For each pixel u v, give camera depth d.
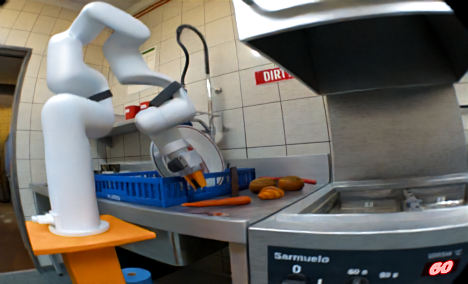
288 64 0.673
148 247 0.766
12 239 1.832
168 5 1.651
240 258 0.460
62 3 1.473
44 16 1.378
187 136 0.940
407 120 0.769
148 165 1.623
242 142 1.269
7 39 1.147
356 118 0.886
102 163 1.927
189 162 0.615
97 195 0.845
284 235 0.387
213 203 0.638
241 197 0.647
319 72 0.949
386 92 0.812
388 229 0.303
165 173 0.833
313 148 1.074
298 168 1.089
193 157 0.632
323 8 0.365
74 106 0.379
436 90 0.687
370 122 0.855
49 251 0.266
